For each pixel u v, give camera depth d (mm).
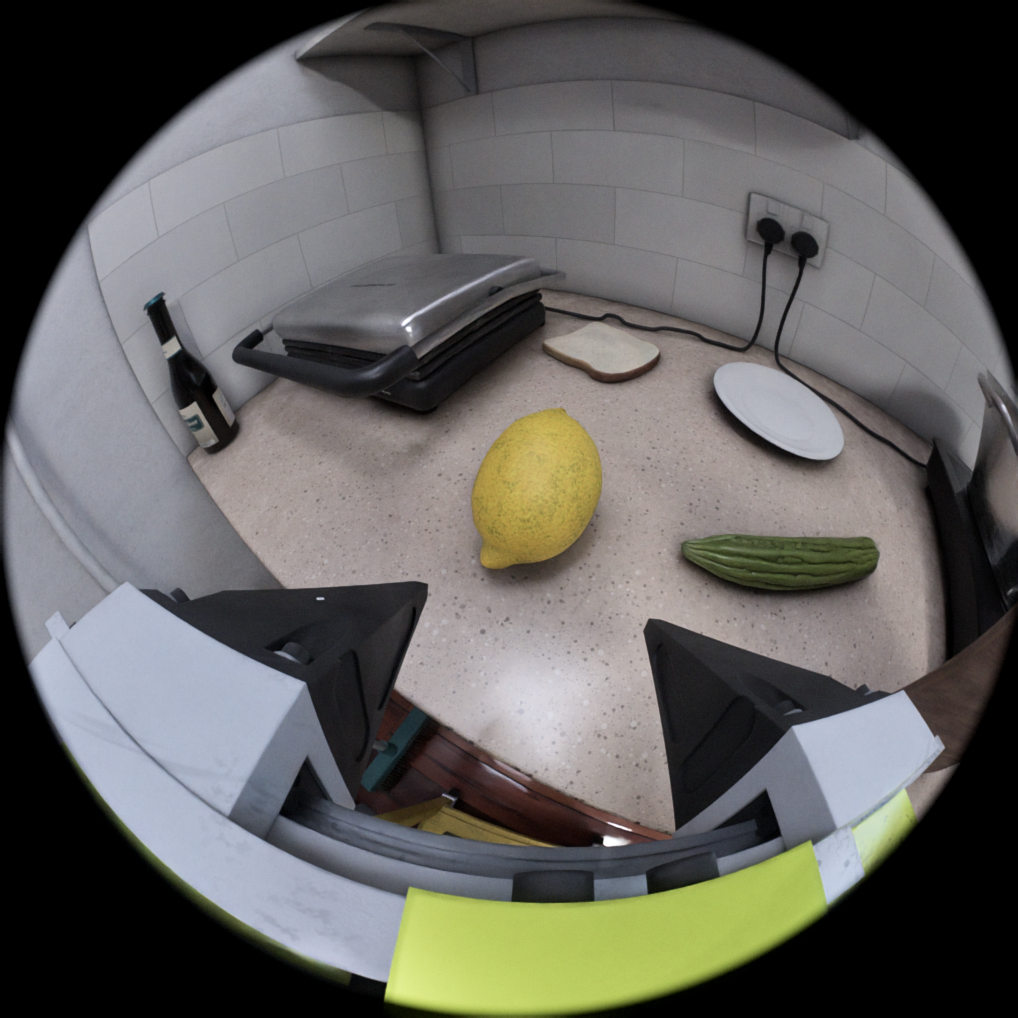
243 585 519
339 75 190
